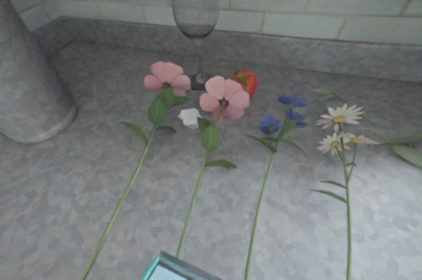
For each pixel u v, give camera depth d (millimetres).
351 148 325
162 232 266
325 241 247
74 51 601
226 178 308
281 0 393
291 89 424
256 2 410
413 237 244
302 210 271
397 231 249
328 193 269
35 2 541
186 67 503
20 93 306
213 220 271
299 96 409
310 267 232
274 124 337
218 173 315
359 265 230
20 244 270
